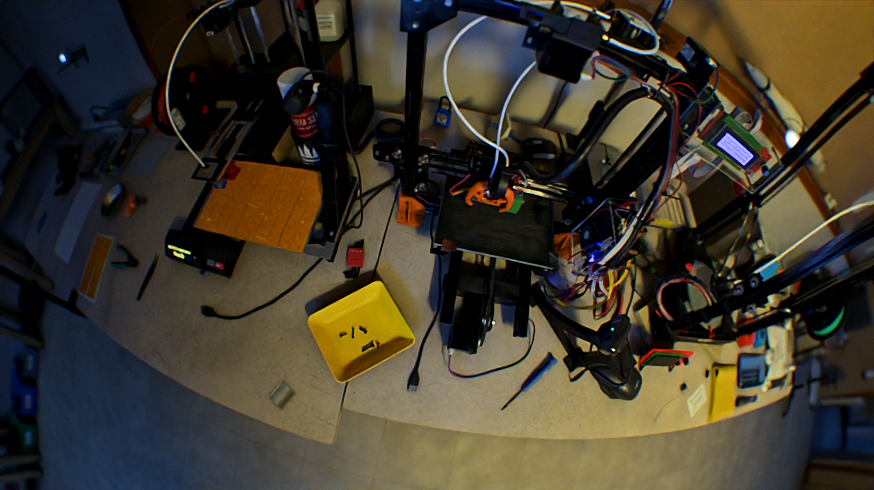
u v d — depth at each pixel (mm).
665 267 592
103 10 398
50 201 554
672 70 211
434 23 240
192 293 499
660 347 492
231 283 515
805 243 736
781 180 258
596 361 426
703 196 623
